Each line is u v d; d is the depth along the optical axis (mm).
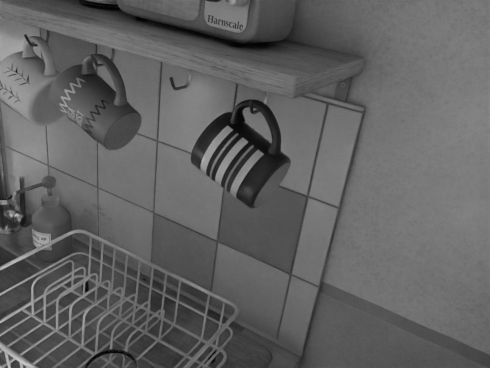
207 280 898
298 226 752
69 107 624
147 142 858
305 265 770
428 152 620
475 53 555
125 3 615
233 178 522
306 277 777
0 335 758
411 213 659
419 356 728
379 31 601
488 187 596
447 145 605
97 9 673
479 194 605
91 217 1015
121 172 920
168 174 858
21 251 990
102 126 609
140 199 918
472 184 605
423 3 565
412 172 639
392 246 690
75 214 1040
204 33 560
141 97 830
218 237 850
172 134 822
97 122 611
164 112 815
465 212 621
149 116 835
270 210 769
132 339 821
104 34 546
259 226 791
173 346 820
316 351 830
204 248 874
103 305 887
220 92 743
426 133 613
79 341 800
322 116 669
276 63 492
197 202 844
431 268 671
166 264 942
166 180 865
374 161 661
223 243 849
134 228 955
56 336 803
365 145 660
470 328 671
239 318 888
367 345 770
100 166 946
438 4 558
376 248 704
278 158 521
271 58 514
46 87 665
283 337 847
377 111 636
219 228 842
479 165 593
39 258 964
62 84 622
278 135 517
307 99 672
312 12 636
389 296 720
